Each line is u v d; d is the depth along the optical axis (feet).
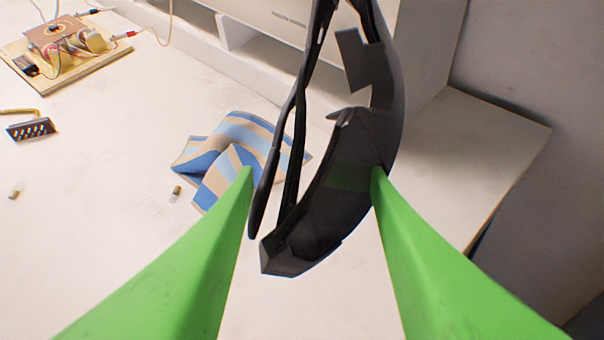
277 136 0.554
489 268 3.052
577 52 1.756
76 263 1.585
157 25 2.605
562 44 1.779
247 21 1.971
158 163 1.918
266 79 2.098
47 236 1.677
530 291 2.889
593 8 1.621
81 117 2.178
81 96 2.303
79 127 2.125
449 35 1.865
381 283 1.457
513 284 2.972
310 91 1.955
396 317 1.374
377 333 1.343
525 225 2.551
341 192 0.467
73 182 1.869
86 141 2.049
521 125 1.946
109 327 0.235
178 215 1.710
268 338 1.352
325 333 1.352
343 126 0.415
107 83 2.372
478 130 1.940
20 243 1.662
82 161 1.956
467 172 1.773
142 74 2.412
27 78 2.385
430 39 1.724
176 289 0.269
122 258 1.588
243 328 1.379
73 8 3.035
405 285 0.326
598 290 2.460
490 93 2.166
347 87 1.959
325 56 1.732
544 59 1.869
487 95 2.185
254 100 2.189
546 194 2.304
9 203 1.808
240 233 0.432
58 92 2.341
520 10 1.814
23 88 2.388
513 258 2.807
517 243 2.694
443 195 1.699
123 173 1.888
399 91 0.558
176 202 1.757
